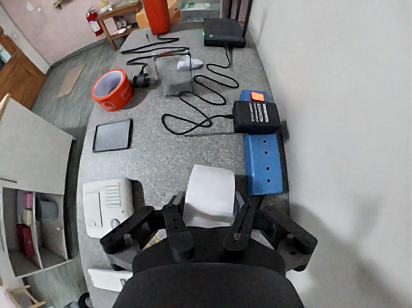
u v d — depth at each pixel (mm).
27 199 507
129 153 261
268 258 60
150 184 246
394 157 52
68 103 1256
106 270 184
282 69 238
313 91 162
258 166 217
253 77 312
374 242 58
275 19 207
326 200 144
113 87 304
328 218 135
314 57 141
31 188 542
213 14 1411
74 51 1482
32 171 569
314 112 168
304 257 62
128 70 321
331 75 120
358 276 59
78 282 729
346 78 98
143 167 254
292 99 222
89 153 260
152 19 303
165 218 92
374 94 66
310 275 136
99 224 192
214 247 72
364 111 84
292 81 212
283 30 194
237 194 149
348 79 95
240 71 316
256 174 214
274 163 219
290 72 212
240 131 221
